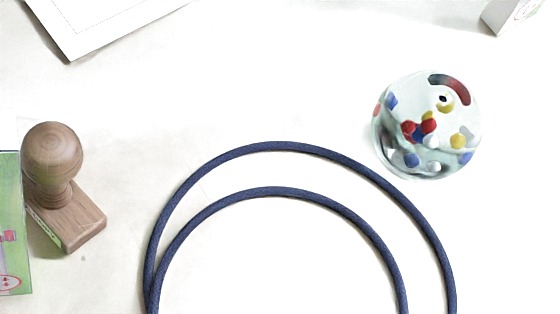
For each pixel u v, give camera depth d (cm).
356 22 58.1
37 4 54.5
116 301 48.8
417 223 53.3
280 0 57.9
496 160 55.8
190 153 52.8
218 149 53.2
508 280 52.8
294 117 54.8
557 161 56.4
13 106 52.2
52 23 54.2
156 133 52.9
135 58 54.6
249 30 56.7
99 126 52.6
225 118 54.0
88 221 48.5
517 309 52.2
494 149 56.1
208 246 50.8
